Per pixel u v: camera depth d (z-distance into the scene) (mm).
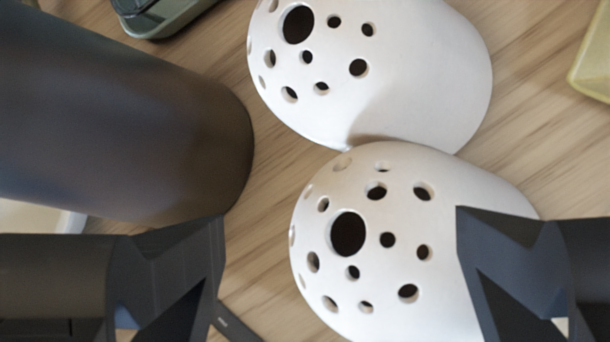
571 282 142
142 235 195
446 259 373
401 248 371
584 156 449
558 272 147
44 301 148
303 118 423
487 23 490
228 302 522
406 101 420
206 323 203
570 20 469
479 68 466
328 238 385
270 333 505
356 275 457
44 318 147
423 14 425
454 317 382
